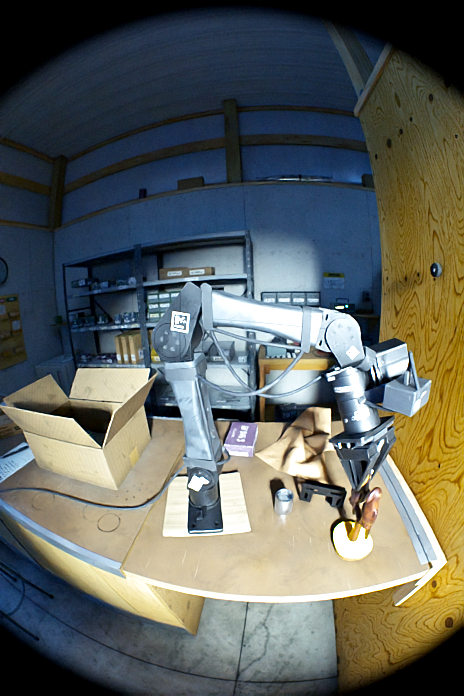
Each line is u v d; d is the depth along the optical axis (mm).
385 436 319
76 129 1549
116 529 404
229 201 1976
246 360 1994
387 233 575
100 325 2097
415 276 470
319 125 1709
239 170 1885
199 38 686
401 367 306
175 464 644
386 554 300
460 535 224
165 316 349
